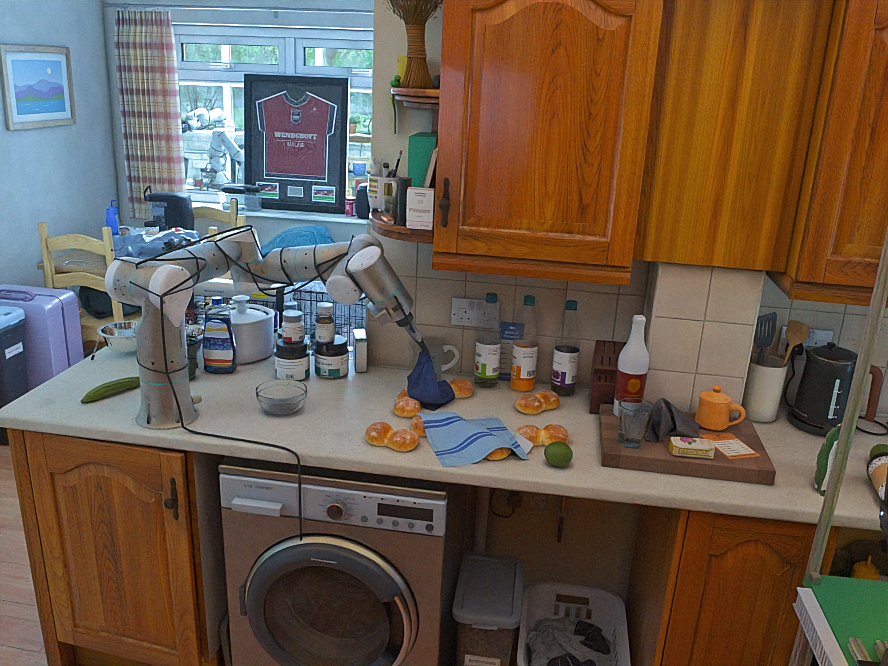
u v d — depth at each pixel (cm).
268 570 197.5
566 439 198.6
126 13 461.8
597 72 178.7
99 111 482.9
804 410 214.3
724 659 193.2
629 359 201.7
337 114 488.4
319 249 217.0
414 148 206.0
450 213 194.6
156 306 188.4
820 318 220.7
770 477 183.4
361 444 195.5
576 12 175.2
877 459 183.7
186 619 211.5
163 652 217.9
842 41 168.4
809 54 179.1
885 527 115.7
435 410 217.1
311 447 192.7
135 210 502.8
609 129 182.7
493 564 236.2
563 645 239.8
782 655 190.0
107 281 192.2
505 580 228.9
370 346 245.4
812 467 194.0
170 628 215.0
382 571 194.2
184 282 188.4
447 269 201.5
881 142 173.8
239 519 199.8
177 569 206.4
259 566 200.0
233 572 205.8
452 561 219.3
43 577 219.8
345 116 486.2
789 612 185.8
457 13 179.1
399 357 245.1
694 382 211.6
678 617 191.0
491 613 214.4
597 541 256.2
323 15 456.3
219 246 215.3
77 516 209.3
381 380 236.1
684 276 202.7
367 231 233.3
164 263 192.1
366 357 239.8
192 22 469.3
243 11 462.6
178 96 478.8
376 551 197.2
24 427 201.1
